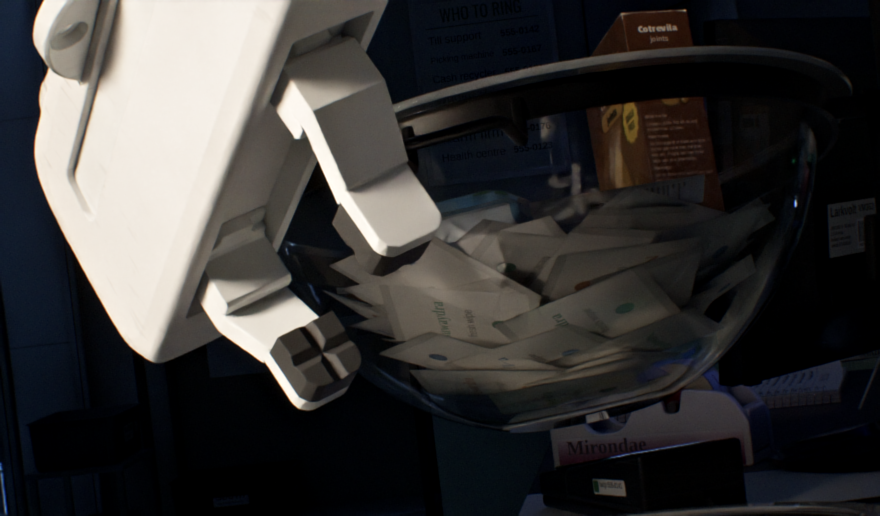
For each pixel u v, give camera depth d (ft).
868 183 5.248
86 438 20.712
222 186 1.680
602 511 4.737
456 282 3.292
